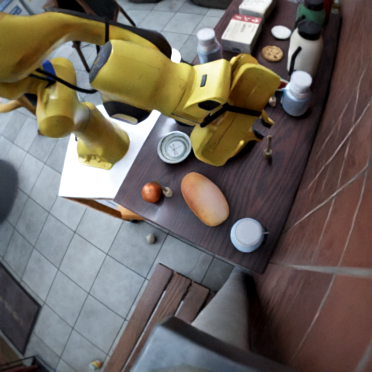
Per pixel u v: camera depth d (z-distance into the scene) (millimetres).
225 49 799
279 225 598
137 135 892
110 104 383
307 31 542
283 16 810
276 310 246
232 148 456
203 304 953
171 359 96
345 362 70
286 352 142
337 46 705
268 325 242
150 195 656
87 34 362
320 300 138
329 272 148
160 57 325
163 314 948
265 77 371
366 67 224
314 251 213
